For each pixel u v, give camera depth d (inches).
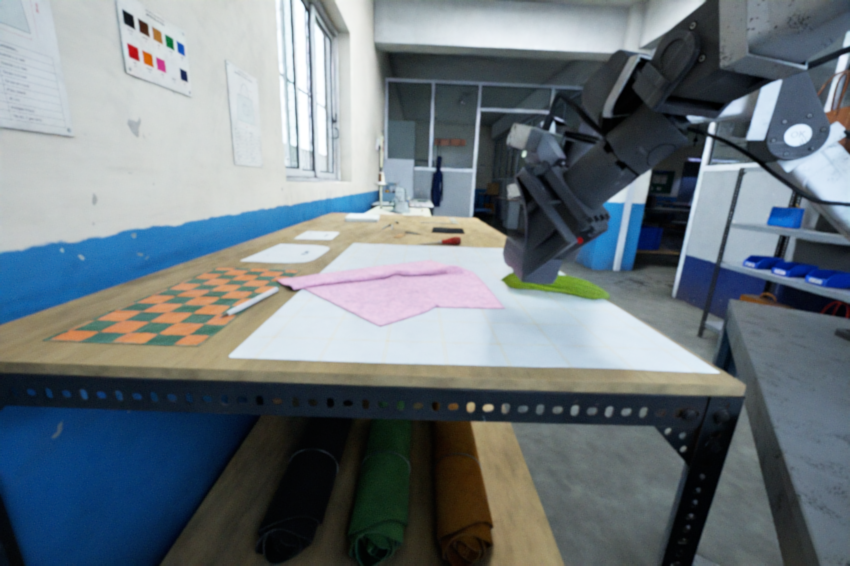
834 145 18.24
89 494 25.65
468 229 64.34
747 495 49.03
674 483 50.69
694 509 16.61
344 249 41.25
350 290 25.53
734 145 21.23
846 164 18.33
